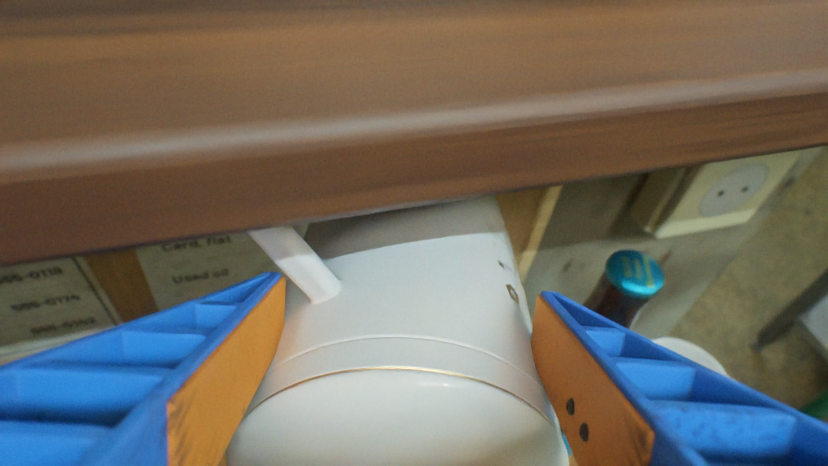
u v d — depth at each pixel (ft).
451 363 0.355
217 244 0.960
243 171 0.218
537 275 1.468
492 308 0.424
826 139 0.333
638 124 0.270
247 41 0.255
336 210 0.250
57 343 1.020
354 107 0.227
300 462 0.357
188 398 0.239
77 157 0.195
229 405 0.301
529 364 0.409
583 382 0.311
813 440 0.242
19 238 0.209
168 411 0.225
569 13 0.313
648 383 0.299
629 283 1.019
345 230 0.491
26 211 0.202
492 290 0.444
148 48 0.242
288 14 0.278
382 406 0.339
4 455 0.192
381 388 0.339
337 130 0.220
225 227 0.237
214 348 0.279
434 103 0.235
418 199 0.262
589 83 0.260
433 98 0.238
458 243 0.472
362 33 0.272
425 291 0.408
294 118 0.218
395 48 0.265
